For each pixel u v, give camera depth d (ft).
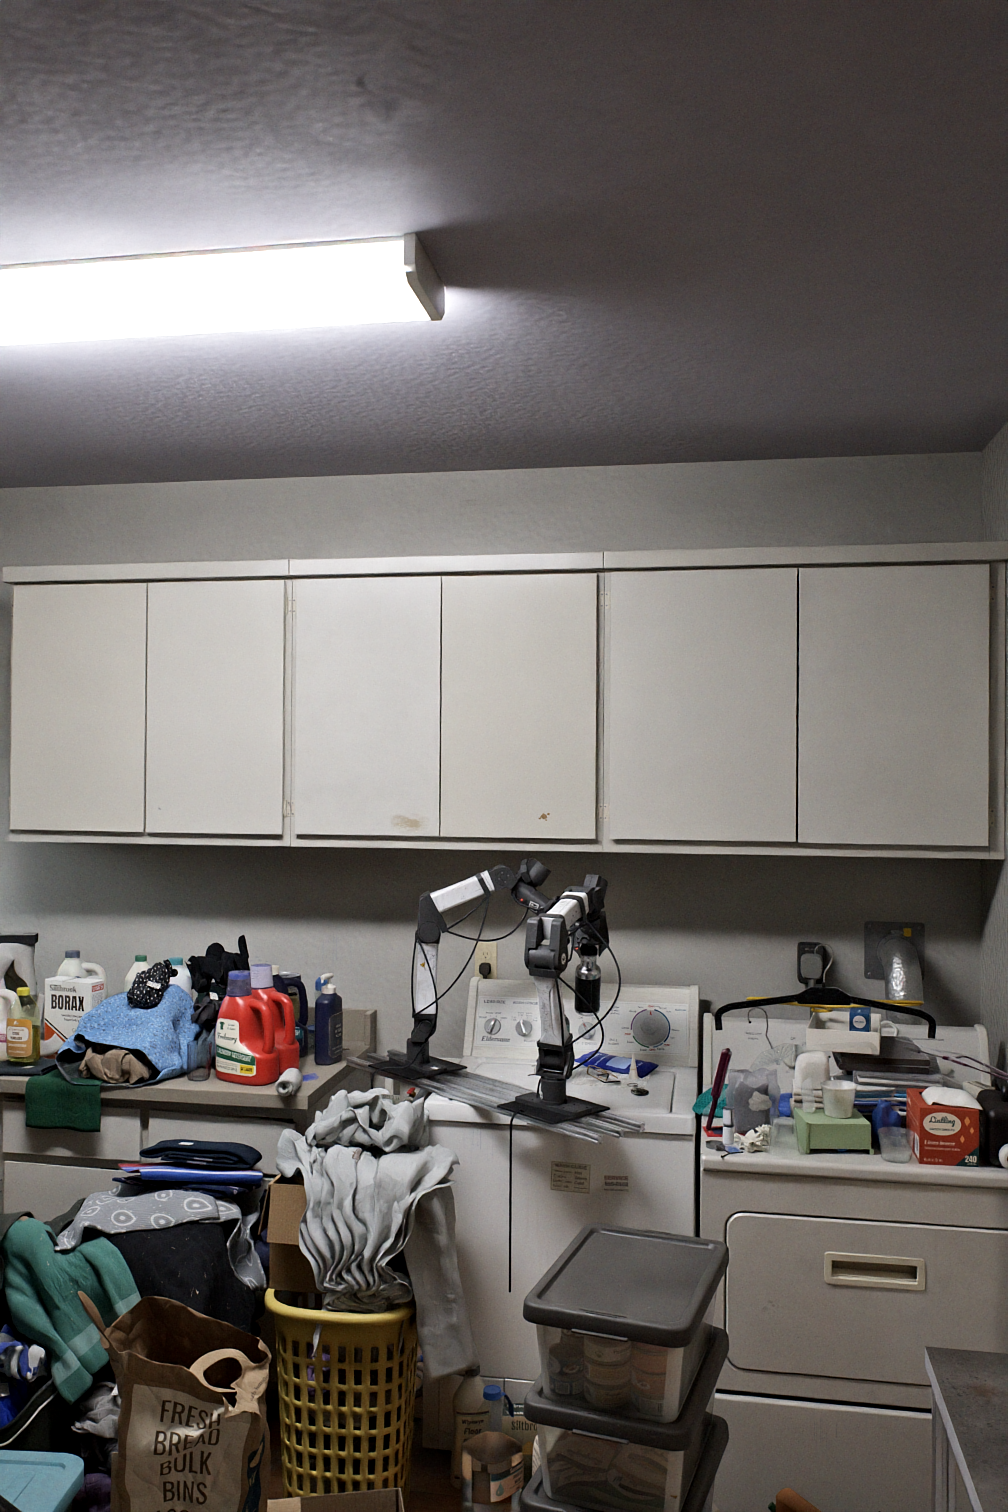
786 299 7.915
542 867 11.086
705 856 12.075
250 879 12.909
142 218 6.803
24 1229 9.084
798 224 6.827
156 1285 9.019
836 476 11.884
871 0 4.839
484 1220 10.145
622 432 11.063
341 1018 11.747
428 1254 9.204
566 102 5.593
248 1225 9.902
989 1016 11.211
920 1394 8.520
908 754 10.707
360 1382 9.235
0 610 13.446
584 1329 6.915
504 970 12.421
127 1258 9.116
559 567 11.225
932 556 10.648
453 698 11.431
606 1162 9.971
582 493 12.321
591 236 6.998
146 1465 6.408
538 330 8.503
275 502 12.895
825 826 10.826
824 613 10.843
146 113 5.709
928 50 5.172
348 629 11.617
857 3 4.858
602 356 9.030
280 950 12.844
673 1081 10.988
